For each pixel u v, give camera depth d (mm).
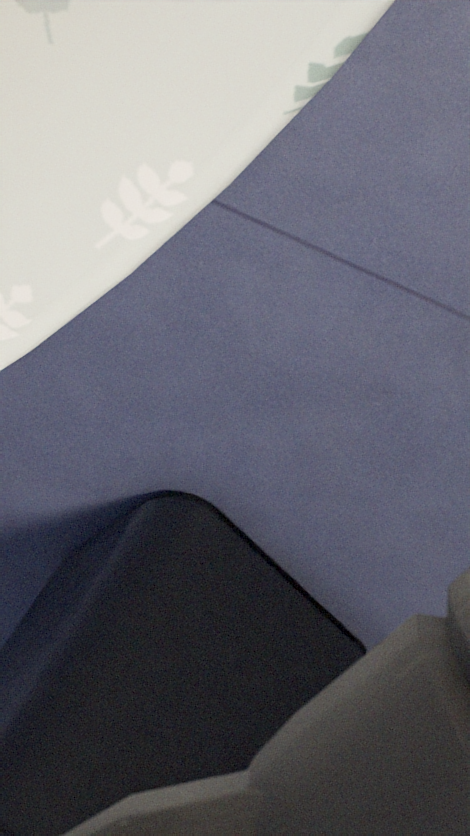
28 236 425
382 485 1600
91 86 391
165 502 1672
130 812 66
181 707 1511
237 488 1663
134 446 1672
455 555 1627
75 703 1438
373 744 59
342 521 1646
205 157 393
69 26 383
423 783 55
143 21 376
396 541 1640
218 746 1519
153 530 1633
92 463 1706
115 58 384
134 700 1475
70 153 405
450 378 1495
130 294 1551
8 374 1665
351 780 58
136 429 1657
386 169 1382
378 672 64
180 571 1598
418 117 1342
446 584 1655
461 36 1287
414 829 54
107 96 391
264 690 1598
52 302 437
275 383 1563
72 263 426
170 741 1481
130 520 1676
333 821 57
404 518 1618
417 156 1365
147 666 1506
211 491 1677
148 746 1460
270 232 1458
